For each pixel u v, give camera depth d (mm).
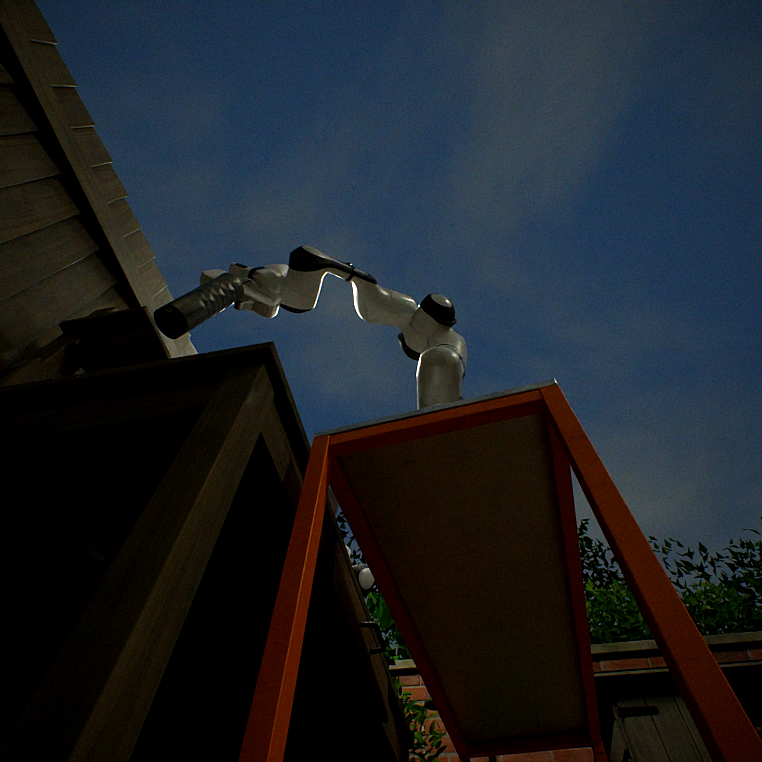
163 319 970
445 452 826
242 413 628
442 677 1227
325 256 1263
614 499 535
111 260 1355
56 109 1202
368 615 1123
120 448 849
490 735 1394
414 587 1030
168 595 415
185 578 444
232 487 567
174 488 510
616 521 511
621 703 1740
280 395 780
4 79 1083
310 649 1002
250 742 429
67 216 1214
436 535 940
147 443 841
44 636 940
